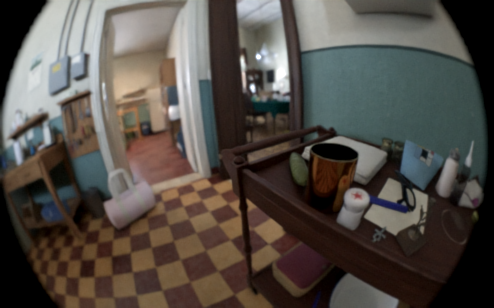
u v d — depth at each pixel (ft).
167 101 9.668
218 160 6.314
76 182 3.192
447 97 0.443
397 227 0.431
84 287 0.923
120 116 13.189
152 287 1.812
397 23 0.661
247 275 1.759
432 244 0.196
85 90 2.754
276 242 3.097
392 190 0.697
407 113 1.008
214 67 4.703
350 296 1.059
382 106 1.286
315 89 2.081
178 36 5.134
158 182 5.958
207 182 5.901
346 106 1.733
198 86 5.170
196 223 3.822
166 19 8.460
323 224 0.558
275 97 12.693
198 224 3.788
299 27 1.880
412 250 0.245
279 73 20.112
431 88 0.626
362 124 1.592
